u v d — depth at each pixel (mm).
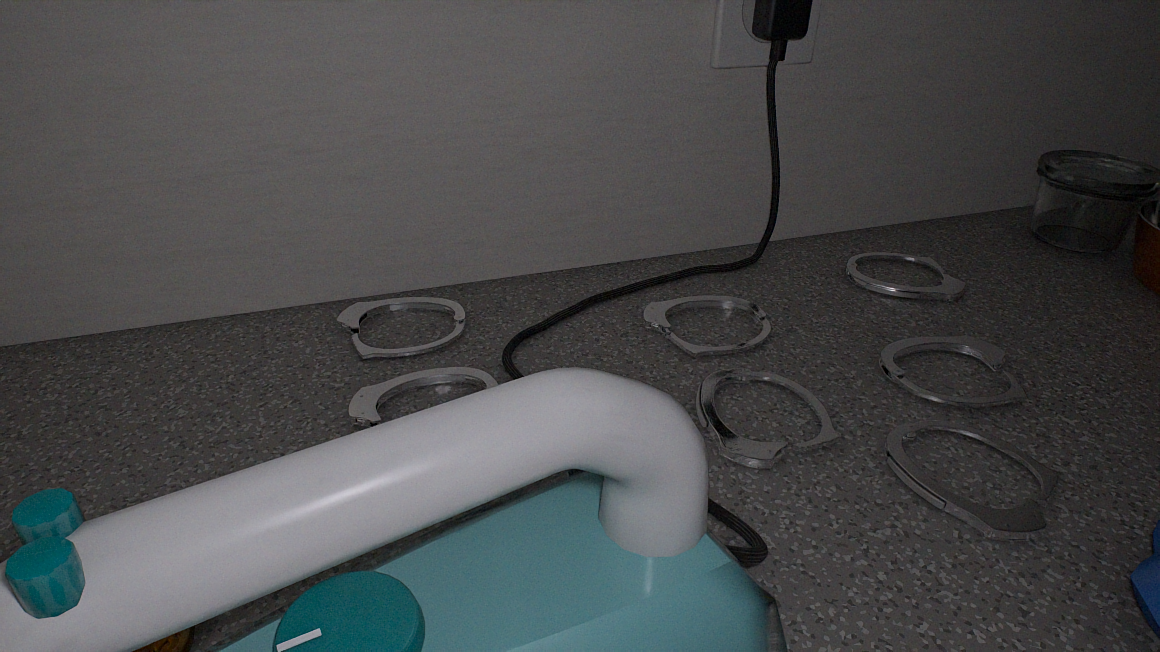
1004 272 602
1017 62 645
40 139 439
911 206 686
